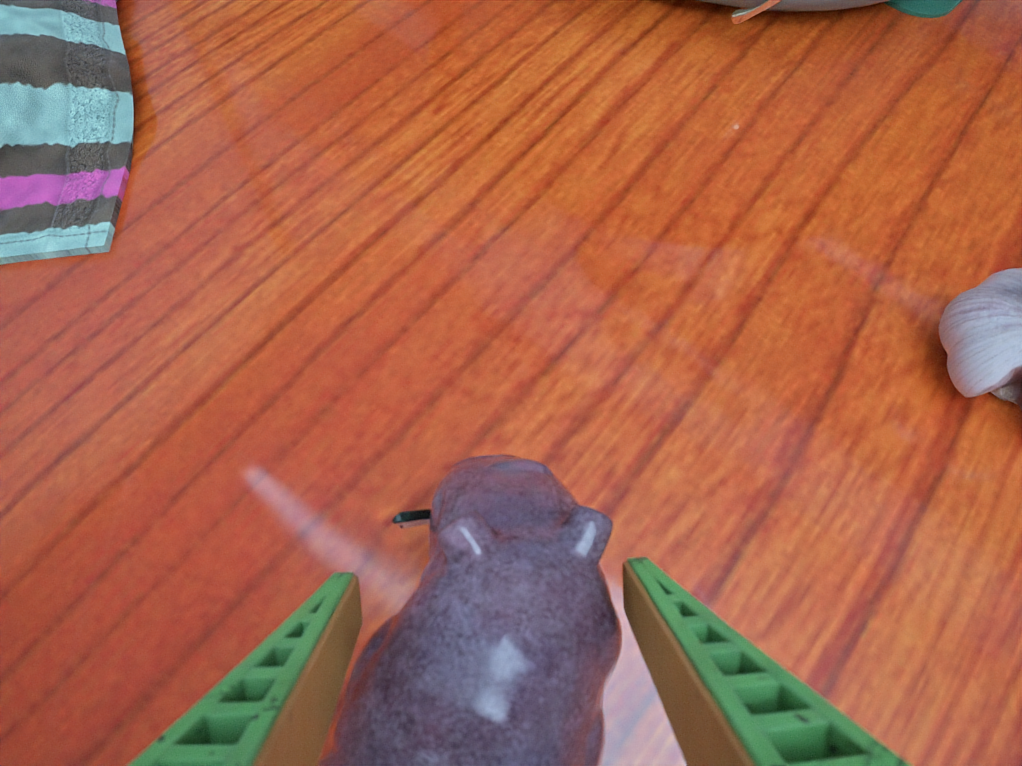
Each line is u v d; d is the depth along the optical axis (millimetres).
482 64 293
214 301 235
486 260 244
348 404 218
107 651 182
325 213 253
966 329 206
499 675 109
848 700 180
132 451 209
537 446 212
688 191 261
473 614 114
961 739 175
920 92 293
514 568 119
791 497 206
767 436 215
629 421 217
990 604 191
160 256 243
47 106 250
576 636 117
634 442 213
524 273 242
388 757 107
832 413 219
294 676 90
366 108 279
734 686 83
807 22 314
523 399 220
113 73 264
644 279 242
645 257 246
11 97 243
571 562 124
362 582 192
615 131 275
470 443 212
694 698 87
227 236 248
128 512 200
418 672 111
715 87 290
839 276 244
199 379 221
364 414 216
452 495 146
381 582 193
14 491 202
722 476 209
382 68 291
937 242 253
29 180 252
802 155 272
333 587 124
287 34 302
